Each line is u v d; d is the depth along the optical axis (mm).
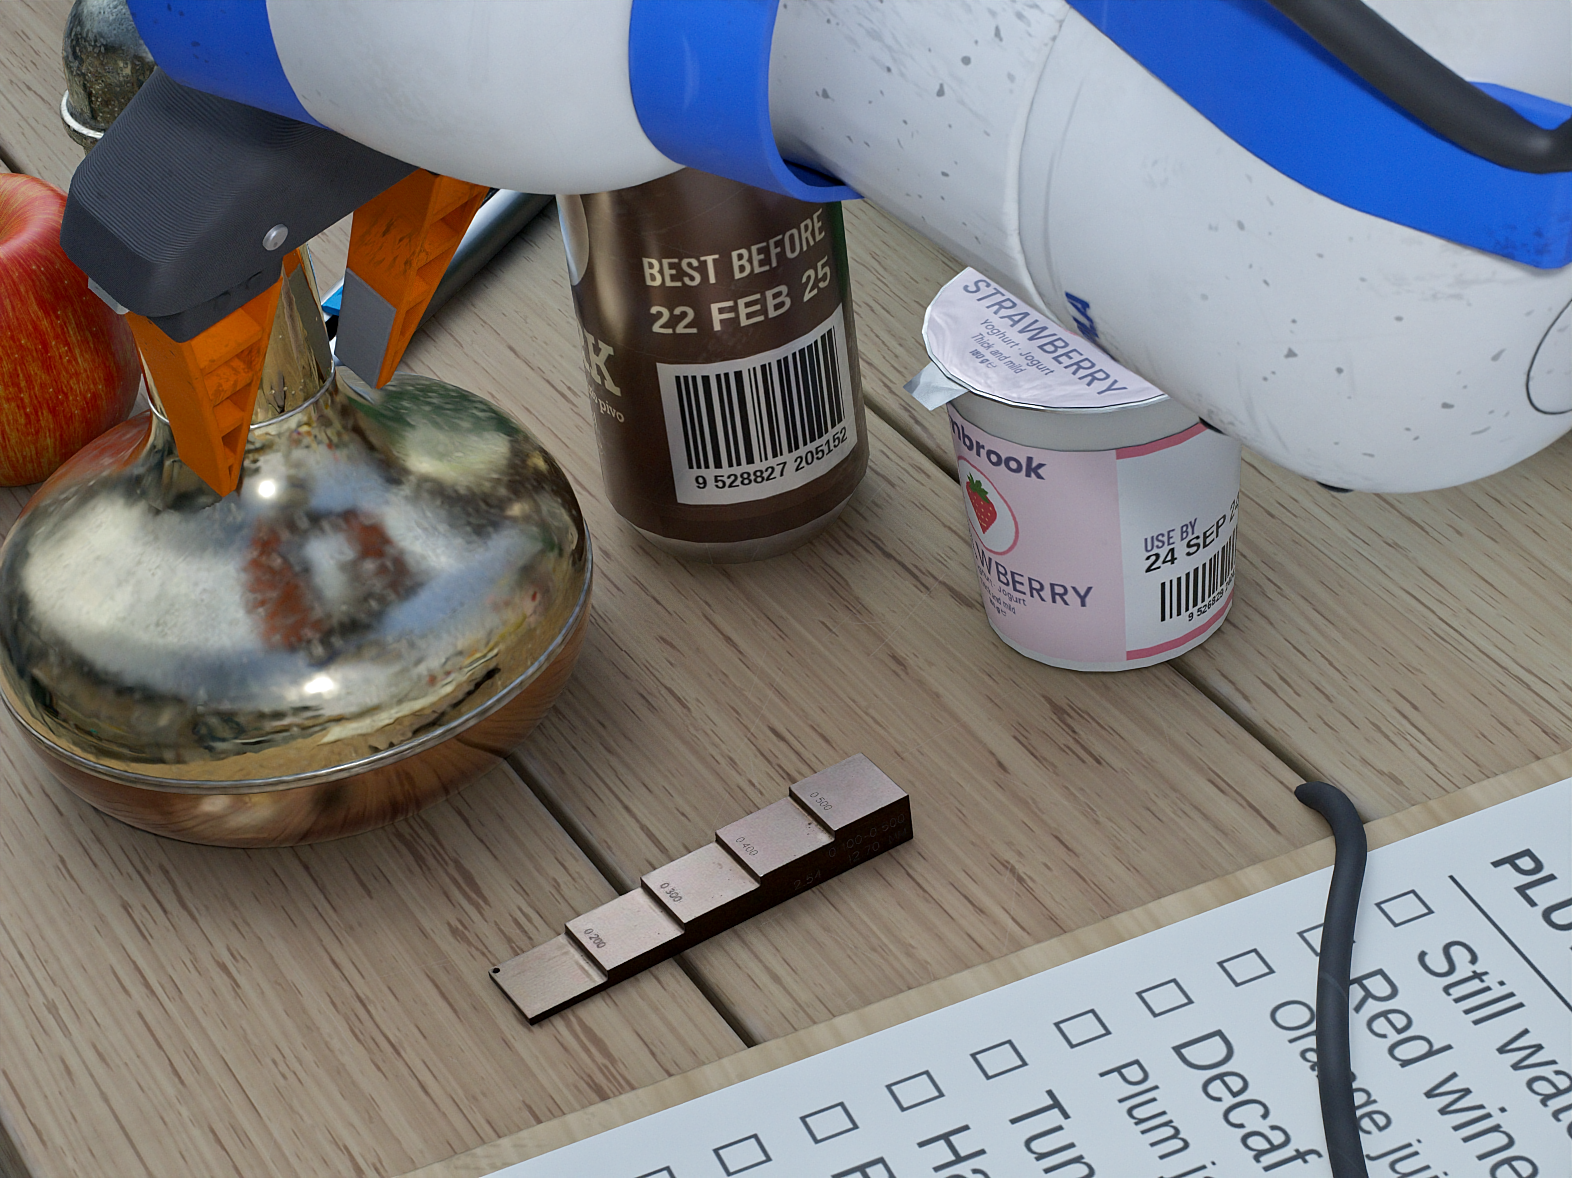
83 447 808
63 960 746
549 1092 696
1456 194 391
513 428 795
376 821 756
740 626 818
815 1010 708
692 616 823
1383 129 391
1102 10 426
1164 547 766
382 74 478
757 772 773
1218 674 784
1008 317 769
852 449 834
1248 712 773
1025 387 745
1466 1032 676
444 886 752
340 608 738
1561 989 683
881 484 860
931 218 468
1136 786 755
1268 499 837
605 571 842
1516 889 708
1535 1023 676
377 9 471
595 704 800
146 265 634
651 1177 668
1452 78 377
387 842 767
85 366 883
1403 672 777
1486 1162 647
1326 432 427
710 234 778
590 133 478
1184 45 412
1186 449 752
